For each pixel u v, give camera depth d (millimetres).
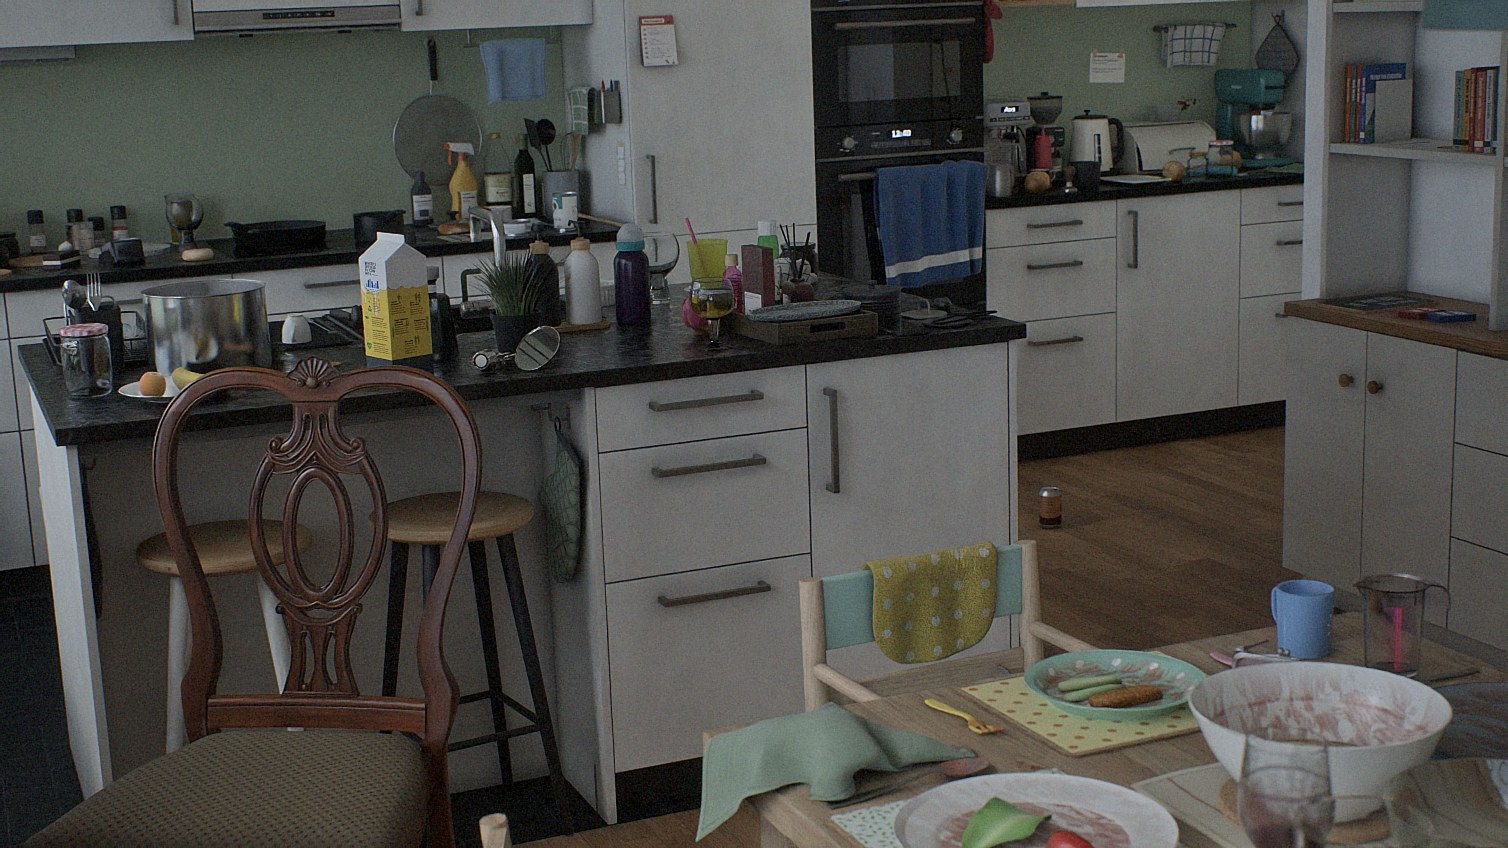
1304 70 7253
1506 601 4436
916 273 6348
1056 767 2130
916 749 2142
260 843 2694
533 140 6287
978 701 2325
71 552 3557
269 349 3847
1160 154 7105
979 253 6428
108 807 2799
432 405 3639
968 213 6407
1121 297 6753
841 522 3978
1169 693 2310
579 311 4173
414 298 3670
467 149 6350
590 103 6203
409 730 3094
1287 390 5064
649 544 3823
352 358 3930
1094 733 2211
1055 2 6736
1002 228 6526
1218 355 6950
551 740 3819
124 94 5996
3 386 5408
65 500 3545
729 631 3923
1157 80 7392
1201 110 7490
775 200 6195
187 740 3787
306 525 3863
